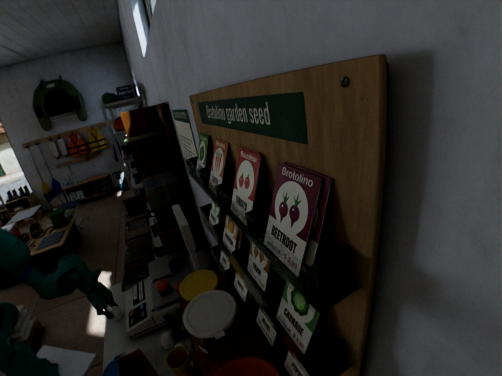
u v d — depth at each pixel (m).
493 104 0.105
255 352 0.549
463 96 0.118
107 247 3.393
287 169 0.266
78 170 5.351
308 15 0.201
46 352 0.926
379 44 0.153
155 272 1.169
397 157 0.171
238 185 0.383
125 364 0.707
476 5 0.096
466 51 0.108
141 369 0.742
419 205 0.165
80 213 4.443
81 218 4.584
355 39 0.169
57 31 3.405
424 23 0.122
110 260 3.070
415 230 0.174
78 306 2.344
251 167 0.345
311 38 0.208
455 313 0.157
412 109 0.149
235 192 0.393
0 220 4.776
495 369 0.133
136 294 1.087
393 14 0.136
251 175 0.344
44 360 0.803
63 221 3.431
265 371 0.427
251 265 0.461
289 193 0.262
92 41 4.434
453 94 0.122
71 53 4.609
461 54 0.111
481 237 0.129
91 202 5.376
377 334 0.250
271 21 0.251
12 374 0.669
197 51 0.512
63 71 4.645
